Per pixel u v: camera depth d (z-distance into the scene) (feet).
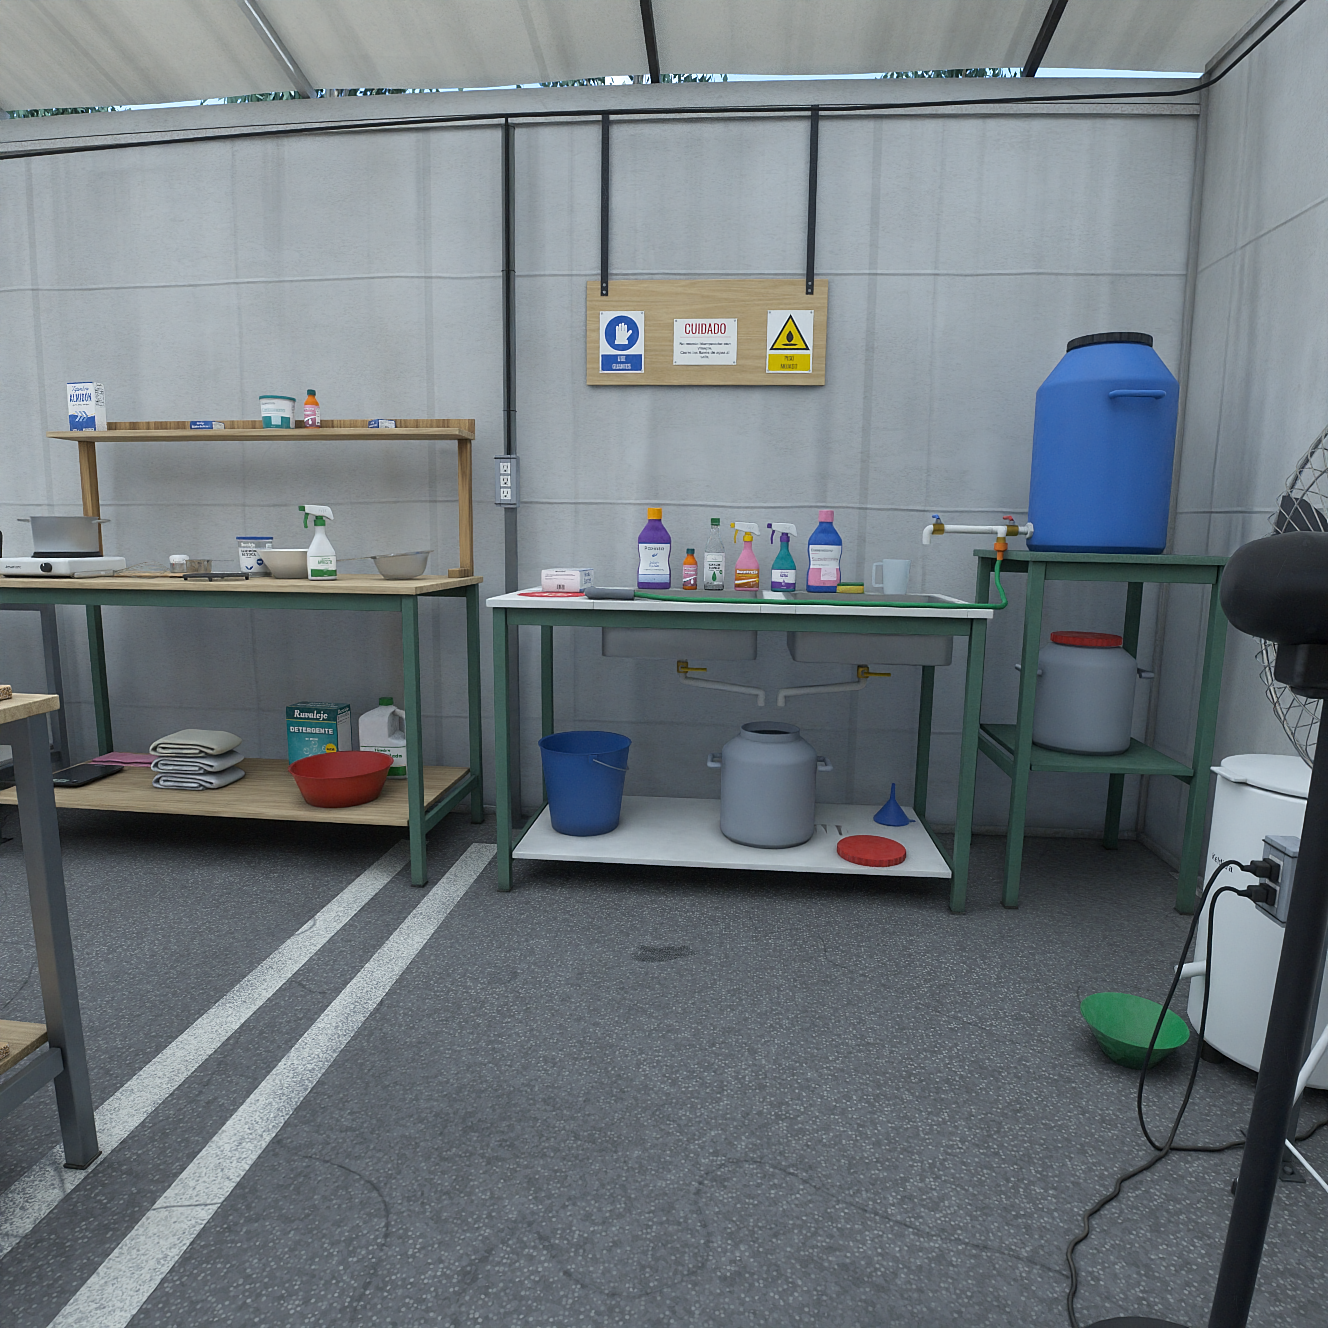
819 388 8.947
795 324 8.810
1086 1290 3.623
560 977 6.278
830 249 8.724
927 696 8.932
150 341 9.471
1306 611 2.260
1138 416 7.071
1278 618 2.298
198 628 9.940
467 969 6.366
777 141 8.607
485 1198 4.134
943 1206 4.116
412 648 7.494
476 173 8.907
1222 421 7.895
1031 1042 5.508
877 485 9.040
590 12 7.957
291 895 7.589
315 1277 3.642
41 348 9.614
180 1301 3.488
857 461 9.023
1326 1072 4.712
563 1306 3.539
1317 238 6.513
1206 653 7.149
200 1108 4.721
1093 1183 4.260
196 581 7.726
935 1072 5.191
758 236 8.766
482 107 8.778
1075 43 8.071
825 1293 3.620
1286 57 6.876
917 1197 4.176
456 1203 4.096
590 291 8.942
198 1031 5.461
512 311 8.822
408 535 9.552
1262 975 4.855
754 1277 3.701
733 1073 5.169
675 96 8.602
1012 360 8.732
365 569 9.666
